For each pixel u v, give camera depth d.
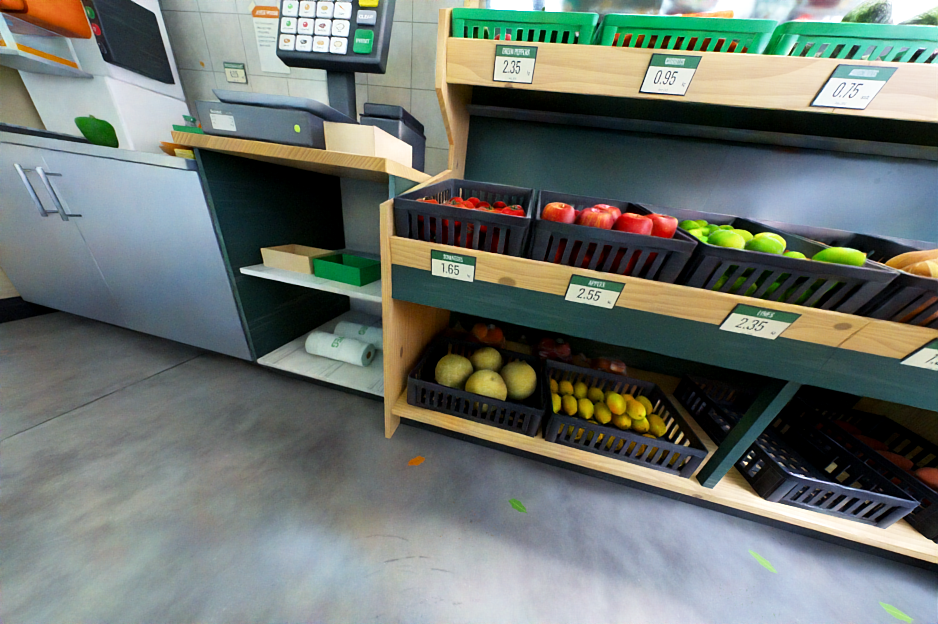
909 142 0.782
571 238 0.509
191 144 0.636
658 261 0.496
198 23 1.076
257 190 0.850
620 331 0.563
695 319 0.523
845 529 0.644
